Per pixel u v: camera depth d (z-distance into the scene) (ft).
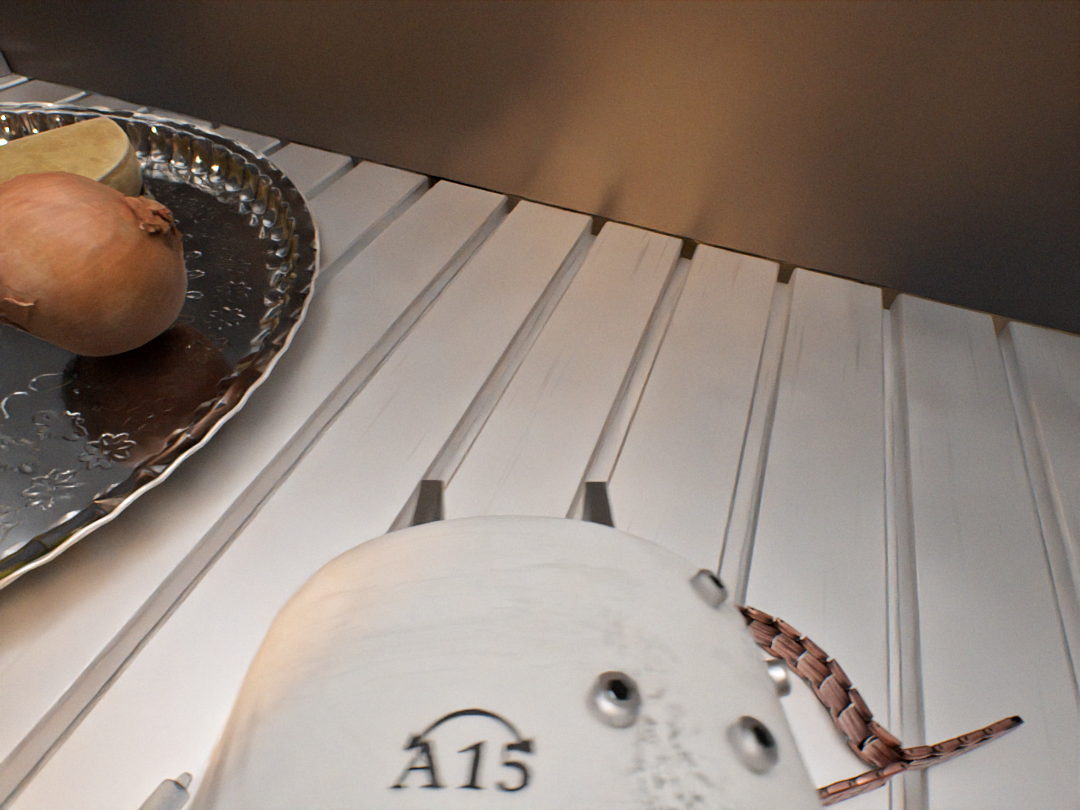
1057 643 0.686
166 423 0.821
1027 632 0.693
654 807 0.177
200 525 0.721
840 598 0.708
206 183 1.250
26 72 1.561
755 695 0.240
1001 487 0.836
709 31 0.977
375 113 1.286
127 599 0.655
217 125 2.279
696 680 0.225
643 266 1.150
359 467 0.793
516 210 1.262
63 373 0.872
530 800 0.173
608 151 1.164
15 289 0.733
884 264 1.122
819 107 0.993
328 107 1.316
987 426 0.915
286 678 0.231
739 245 1.196
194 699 0.592
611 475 0.811
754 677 0.250
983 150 0.953
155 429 0.813
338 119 1.327
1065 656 0.676
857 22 0.904
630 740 0.194
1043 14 0.828
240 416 0.839
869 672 0.651
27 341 0.911
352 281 1.063
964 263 1.072
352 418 0.849
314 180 1.295
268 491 0.800
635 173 1.174
